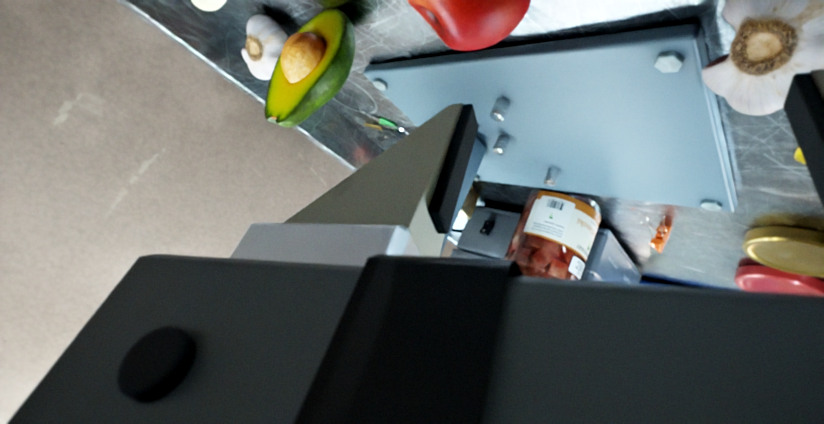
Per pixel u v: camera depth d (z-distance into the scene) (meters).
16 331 0.414
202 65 0.491
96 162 0.437
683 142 0.312
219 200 0.526
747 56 0.191
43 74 0.400
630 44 0.252
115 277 0.463
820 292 0.440
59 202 0.422
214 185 0.520
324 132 0.569
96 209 0.443
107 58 0.431
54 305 0.431
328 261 0.060
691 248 0.504
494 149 0.415
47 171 0.412
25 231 0.408
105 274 0.457
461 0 0.209
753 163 0.320
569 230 0.479
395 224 0.064
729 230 0.428
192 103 0.490
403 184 0.071
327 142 0.574
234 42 0.475
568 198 0.488
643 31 0.249
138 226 0.471
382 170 0.076
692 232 0.466
